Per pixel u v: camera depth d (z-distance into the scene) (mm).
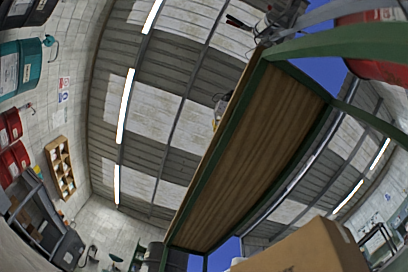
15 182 810
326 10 177
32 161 1221
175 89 2509
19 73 421
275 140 741
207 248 1288
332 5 153
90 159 3135
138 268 2611
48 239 1322
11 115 543
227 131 686
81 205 3077
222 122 710
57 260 1150
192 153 3136
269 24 352
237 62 2325
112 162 3190
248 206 967
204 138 2987
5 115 457
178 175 3405
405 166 1999
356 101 2468
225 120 705
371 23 69
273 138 736
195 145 3049
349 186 3468
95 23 1521
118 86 2402
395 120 2193
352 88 2261
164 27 1993
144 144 3001
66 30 1047
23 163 798
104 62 2137
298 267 191
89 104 2515
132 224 3608
